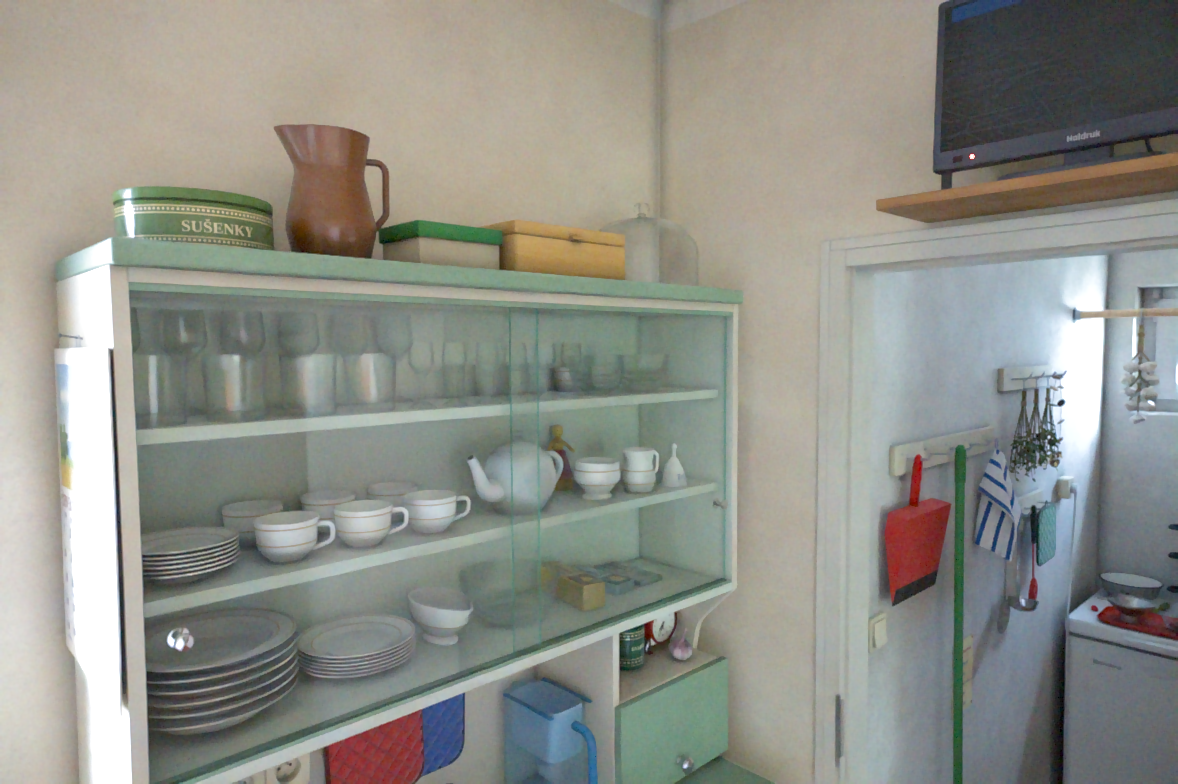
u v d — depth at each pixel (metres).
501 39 1.565
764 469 1.738
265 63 1.245
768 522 1.738
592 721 1.554
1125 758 2.651
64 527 1.064
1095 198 1.230
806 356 1.646
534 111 1.633
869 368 1.642
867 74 1.519
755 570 1.771
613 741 1.513
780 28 1.653
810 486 1.656
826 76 1.581
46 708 1.081
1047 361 2.608
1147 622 2.688
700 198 1.830
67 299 1.013
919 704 1.993
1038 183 1.130
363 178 1.167
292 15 1.272
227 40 1.204
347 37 1.339
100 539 0.909
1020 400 2.438
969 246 1.394
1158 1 1.084
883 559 1.815
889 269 1.549
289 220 1.129
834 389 1.599
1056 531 2.765
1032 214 1.322
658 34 1.893
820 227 1.607
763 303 1.717
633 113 1.845
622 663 1.668
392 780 1.398
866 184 1.531
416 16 1.429
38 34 1.042
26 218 1.040
